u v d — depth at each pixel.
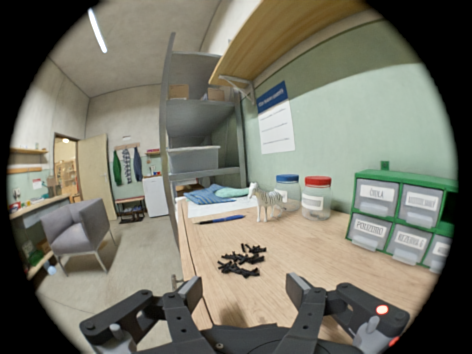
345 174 0.275
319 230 0.225
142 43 0.975
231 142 0.931
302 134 0.391
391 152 0.143
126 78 1.689
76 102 1.087
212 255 0.195
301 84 0.330
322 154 0.336
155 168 2.718
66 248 0.454
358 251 0.130
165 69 0.485
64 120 0.880
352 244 0.151
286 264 0.156
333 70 0.209
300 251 0.178
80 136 1.552
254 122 0.634
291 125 0.424
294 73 0.336
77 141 1.492
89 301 0.324
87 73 0.827
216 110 0.723
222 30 0.715
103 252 1.039
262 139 0.599
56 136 0.780
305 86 0.319
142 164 2.572
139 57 1.276
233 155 0.931
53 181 0.660
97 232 0.840
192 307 0.066
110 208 2.084
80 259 0.726
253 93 0.572
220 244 0.227
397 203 0.086
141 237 1.582
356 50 0.111
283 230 0.254
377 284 0.060
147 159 2.610
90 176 1.788
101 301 0.403
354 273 0.097
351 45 0.113
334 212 0.289
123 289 0.634
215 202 0.483
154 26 0.725
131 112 2.247
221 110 0.731
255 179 0.713
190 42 1.331
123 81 1.734
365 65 0.117
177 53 0.488
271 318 0.080
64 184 2.411
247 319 0.083
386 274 0.062
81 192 1.700
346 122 0.240
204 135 1.369
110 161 2.197
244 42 0.285
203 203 0.479
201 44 1.437
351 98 0.201
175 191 1.318
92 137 1.692
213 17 0.831
